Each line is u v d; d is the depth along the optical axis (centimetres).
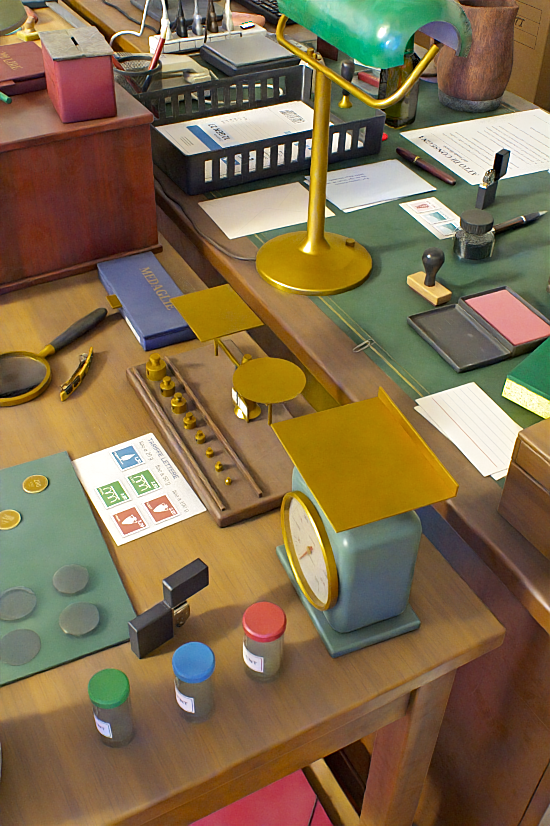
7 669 68.3
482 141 143.0
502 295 105.0
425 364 96.6
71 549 77.7
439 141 142.6
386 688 68.1
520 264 113.3
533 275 111.3
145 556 77.8
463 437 87.2
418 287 106.5
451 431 87.9
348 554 63.6
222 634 71.6
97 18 205.0
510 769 89.5
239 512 80.1
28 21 188.5
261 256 111.4
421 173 133.3
